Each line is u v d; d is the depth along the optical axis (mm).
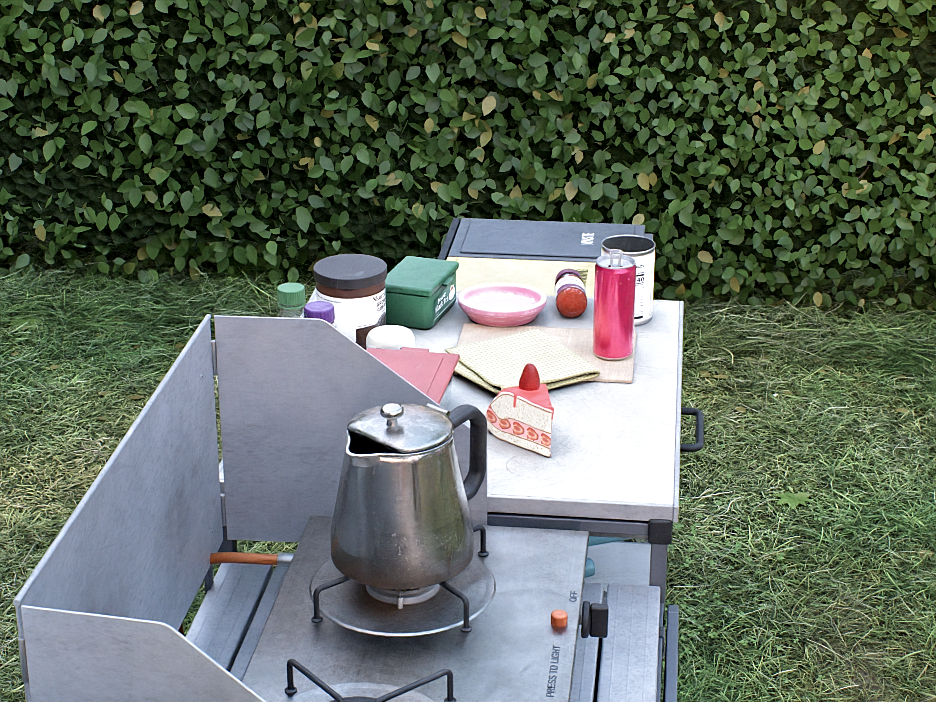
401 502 1782
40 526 3613
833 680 3113
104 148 4615
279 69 4414
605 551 2686
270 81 4480
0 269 4837
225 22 4385
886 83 4333
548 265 3099
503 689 1714
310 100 4478
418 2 4319
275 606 1853
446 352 2405
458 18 4281
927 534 3567
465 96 4390
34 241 5107
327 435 2012
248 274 4827
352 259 2423
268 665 1752
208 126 4499
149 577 1779
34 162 4648
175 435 1849
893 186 4435
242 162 4549
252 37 4407
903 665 3156
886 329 4405
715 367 4331
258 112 4519
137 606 1742
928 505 3696
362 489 1783
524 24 4332
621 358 2366
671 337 2452
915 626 3273
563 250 3168
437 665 1752
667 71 4372
